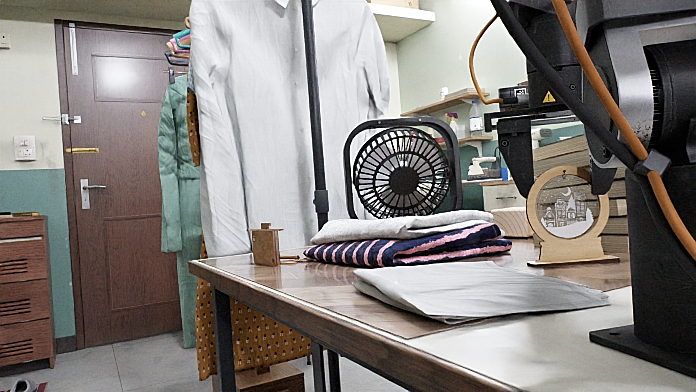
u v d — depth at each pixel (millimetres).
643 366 228
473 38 3521
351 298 425
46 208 3083
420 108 3801
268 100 1158
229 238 1088
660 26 233
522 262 554
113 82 3289
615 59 231
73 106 3174
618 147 227
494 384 221
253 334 1258
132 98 3340
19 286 2708
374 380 2242
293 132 1190
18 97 3039
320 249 692
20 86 3046
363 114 1266
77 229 3155
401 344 289
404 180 913
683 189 225
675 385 205
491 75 3391
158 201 3389
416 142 884
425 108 3755
